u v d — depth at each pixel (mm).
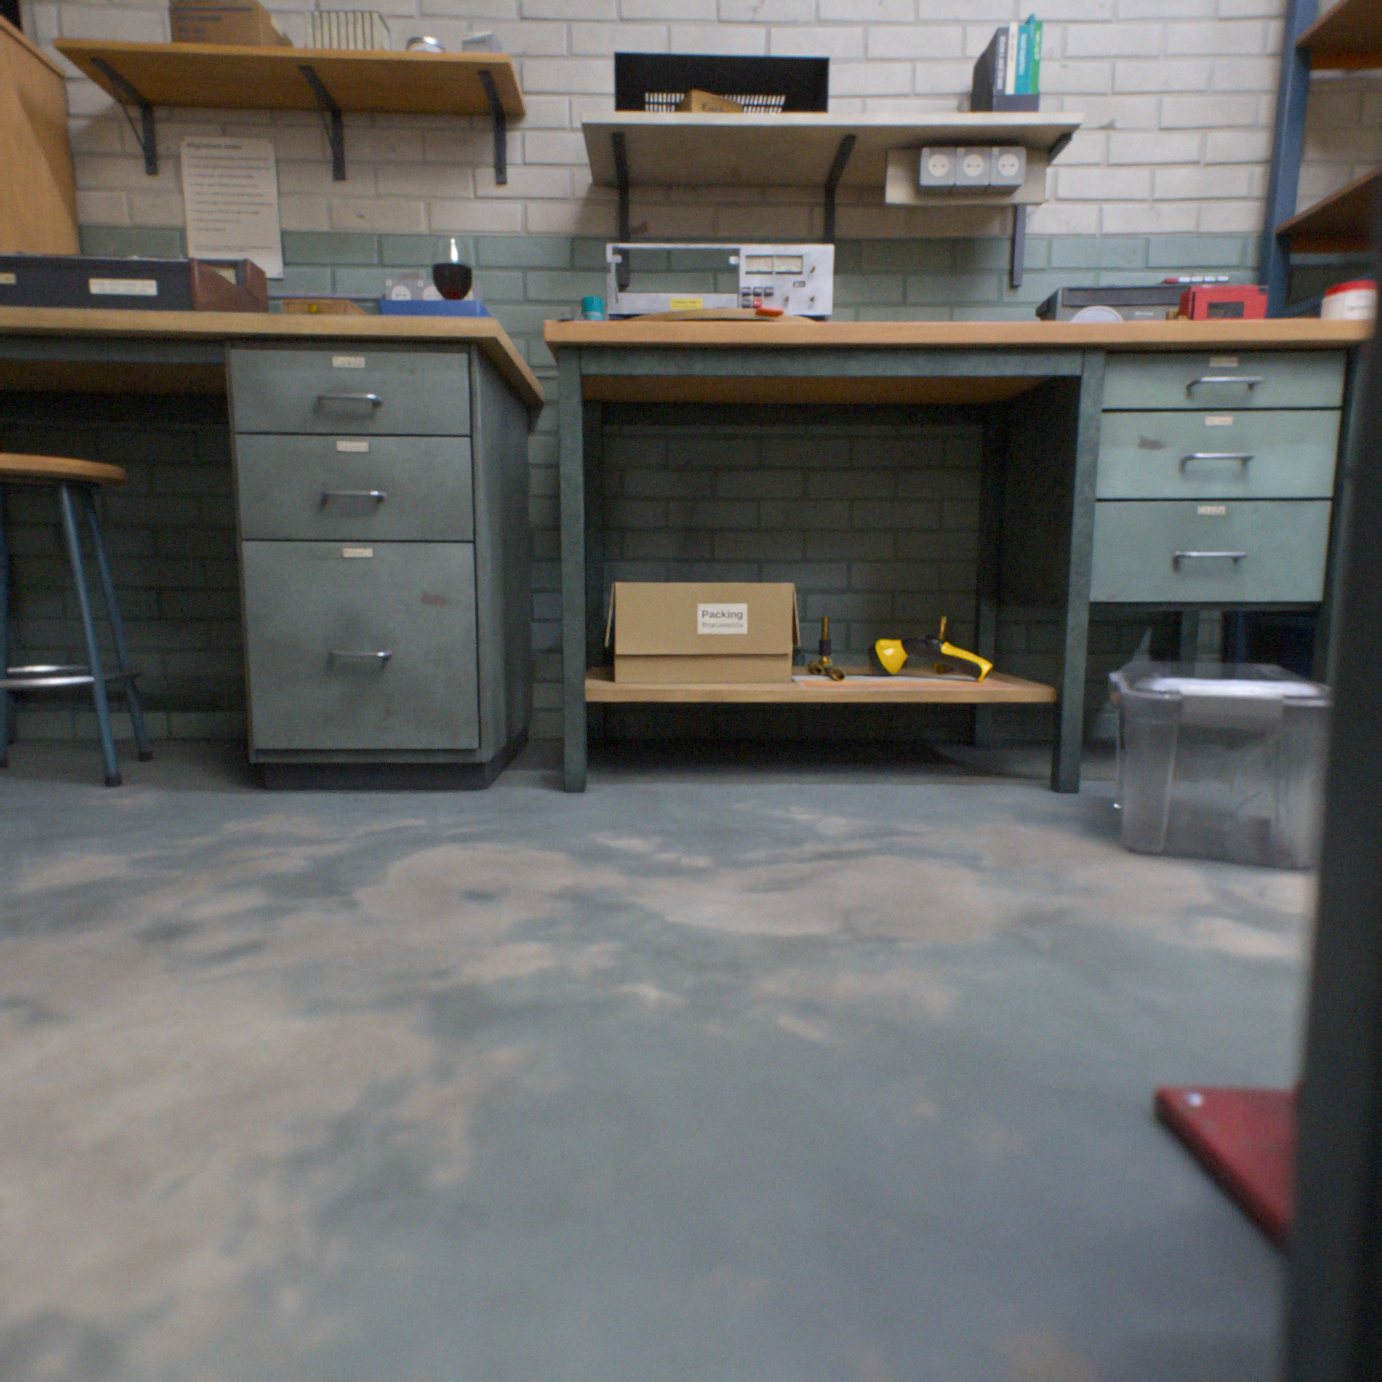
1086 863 1353
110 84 2093
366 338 1664
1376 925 373
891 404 2221
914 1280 549
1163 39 2197
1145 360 1725
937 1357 497
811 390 2068
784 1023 859
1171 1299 539
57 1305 536
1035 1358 497
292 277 2232
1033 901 1191
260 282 1924
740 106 2008
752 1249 572
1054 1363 495
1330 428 1745
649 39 2179
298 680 1727
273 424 1672
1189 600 1780
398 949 1029
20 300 1678
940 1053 807
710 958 1005
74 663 2336
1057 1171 650
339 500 1689
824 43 2184
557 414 2277
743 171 2132
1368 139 2226
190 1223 599
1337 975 394
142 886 1244
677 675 1910
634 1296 536
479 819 1586
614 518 2307
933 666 2295
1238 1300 540
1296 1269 423
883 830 1524
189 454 2277
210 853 1391
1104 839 1480
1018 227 2223
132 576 2311
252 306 1886
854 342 1665
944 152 1984
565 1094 741
